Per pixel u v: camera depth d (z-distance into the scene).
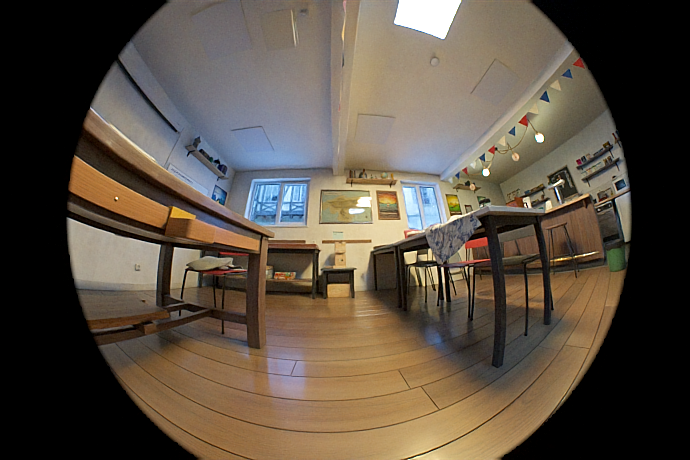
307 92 1.590
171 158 1.368
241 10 0.518
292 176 3.154
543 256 0.526
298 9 0.668
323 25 0.855
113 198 0.106
